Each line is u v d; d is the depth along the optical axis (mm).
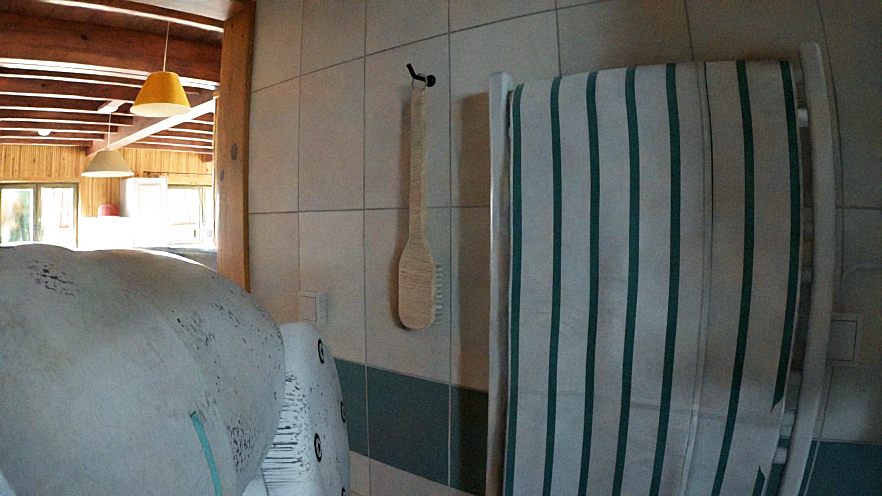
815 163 457
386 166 943
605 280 610
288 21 1114
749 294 504
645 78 569
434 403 899
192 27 2865
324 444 193
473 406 848
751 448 499
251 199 1217
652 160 568
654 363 574
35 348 60
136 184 6188
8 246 85
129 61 2739
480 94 813
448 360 877
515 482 687
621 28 662
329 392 222
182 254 2153
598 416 625
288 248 1133
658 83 557
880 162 452
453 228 859
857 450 470
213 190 3500
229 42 1247
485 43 802
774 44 529
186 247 2126
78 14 2327
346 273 1020
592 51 693
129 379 77
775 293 485
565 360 647
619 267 598
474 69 817
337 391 242
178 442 82
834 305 504
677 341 557
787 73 462
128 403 73
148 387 81
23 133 4616
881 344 458
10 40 2089
